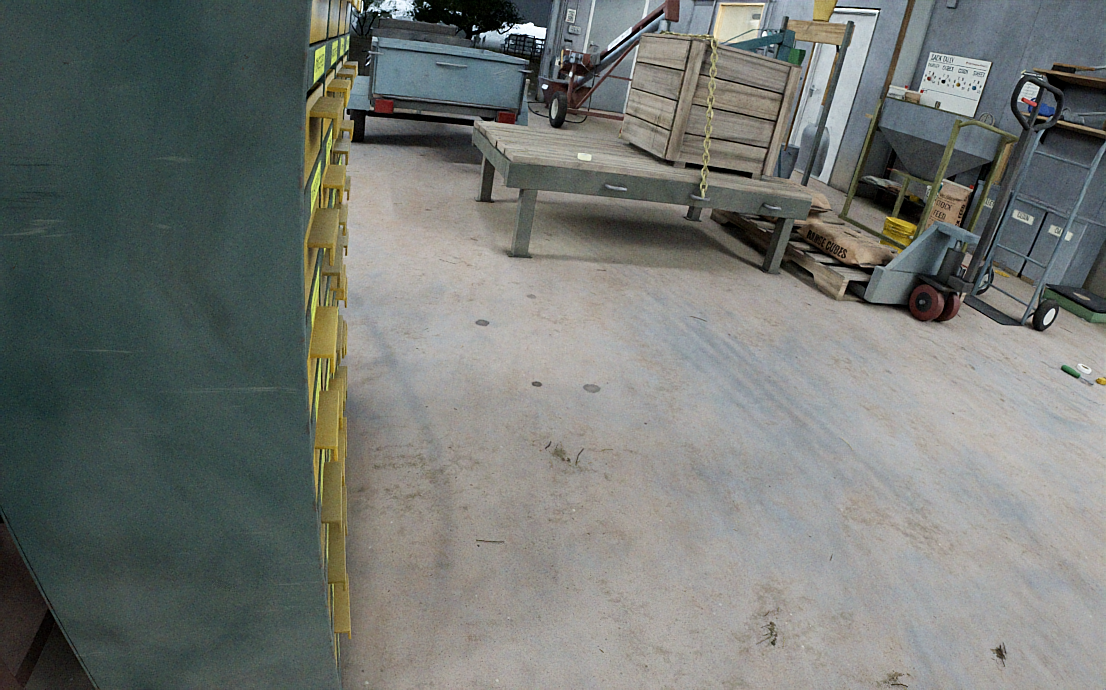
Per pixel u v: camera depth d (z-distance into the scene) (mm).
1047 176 4305
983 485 1455
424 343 1650
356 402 1347
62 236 339
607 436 1405
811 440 1535
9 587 614
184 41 312
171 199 355
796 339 2147
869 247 2770
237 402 442
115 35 296
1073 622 1022
